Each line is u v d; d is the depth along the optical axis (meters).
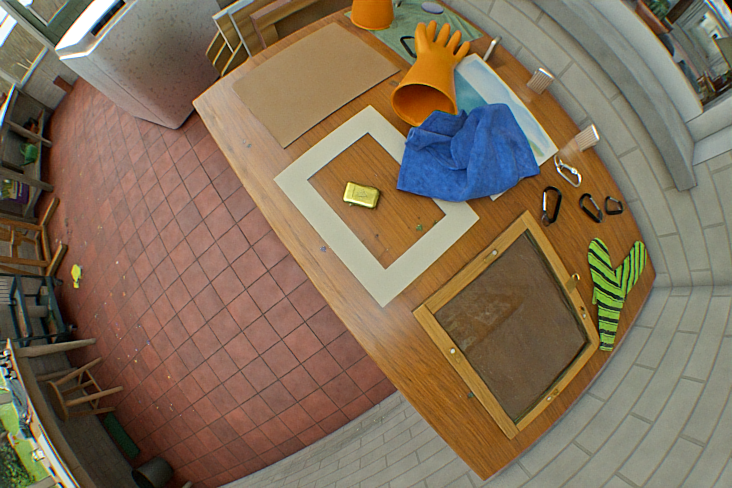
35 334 0.988
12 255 0.826
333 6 0.620
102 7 0.435
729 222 0.148
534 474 0.349
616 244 0.427
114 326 1.271
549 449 0.379
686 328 0.262
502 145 0.409
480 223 0.434
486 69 0.463
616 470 0.203
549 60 0.403
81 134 1.429
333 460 0.931
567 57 0.356
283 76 0.464
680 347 0.253
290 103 0.457
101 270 1.307
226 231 1.314
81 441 0.885
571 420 0.399
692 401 0.147
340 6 0.634
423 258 0.428
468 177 0.406
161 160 1.364
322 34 0.475
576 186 0.433
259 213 1.319
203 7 0.906
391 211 0.438
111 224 1.334
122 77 0.765
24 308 0.772
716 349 0.147
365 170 0.445
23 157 1.254
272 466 1.162
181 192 1.340
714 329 0.174
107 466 0.948
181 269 1.299
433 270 0.428
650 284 0.415
